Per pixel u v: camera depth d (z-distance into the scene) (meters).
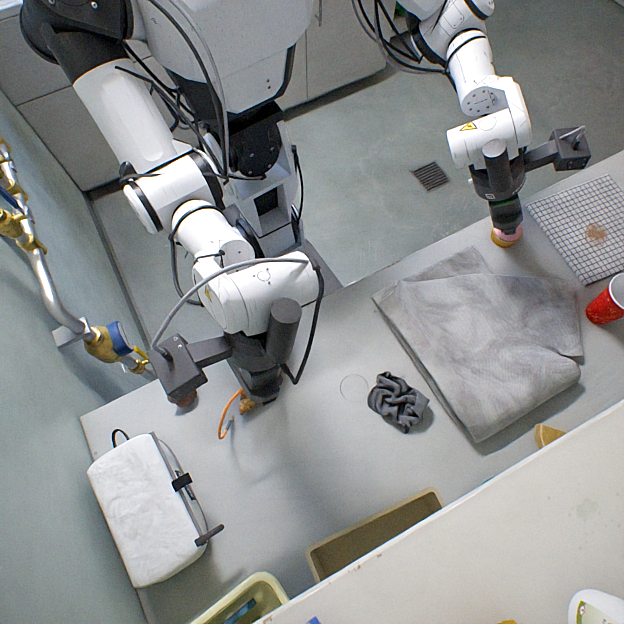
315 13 1.838
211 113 0.802
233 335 0.560
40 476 0.657
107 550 0.741
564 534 0.358
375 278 0.971
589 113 2.287
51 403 0.797
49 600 0.550
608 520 0.361
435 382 0.868
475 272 0.964
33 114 1.636
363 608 0.341
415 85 2.371
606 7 2.568
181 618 0.748
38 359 0.830
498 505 0.366
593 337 0.917
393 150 2.217
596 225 1.005
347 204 2.106
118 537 0.713
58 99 1.634
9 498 0.569
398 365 0.901
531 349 0.885
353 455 0.839
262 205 1.187
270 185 1.071
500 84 0.723
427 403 0.837
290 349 0.539
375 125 2.276
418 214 2.081
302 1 0.682
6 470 0.589
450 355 0.880
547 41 2.476
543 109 2.300
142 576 0.694
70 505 0.698
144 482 0.742
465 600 0.342
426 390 0.882
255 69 0.748
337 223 2.069
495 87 0.726
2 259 0.887
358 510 0.805
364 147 2.226
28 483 0.622
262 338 0.559
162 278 1.978
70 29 0.586
